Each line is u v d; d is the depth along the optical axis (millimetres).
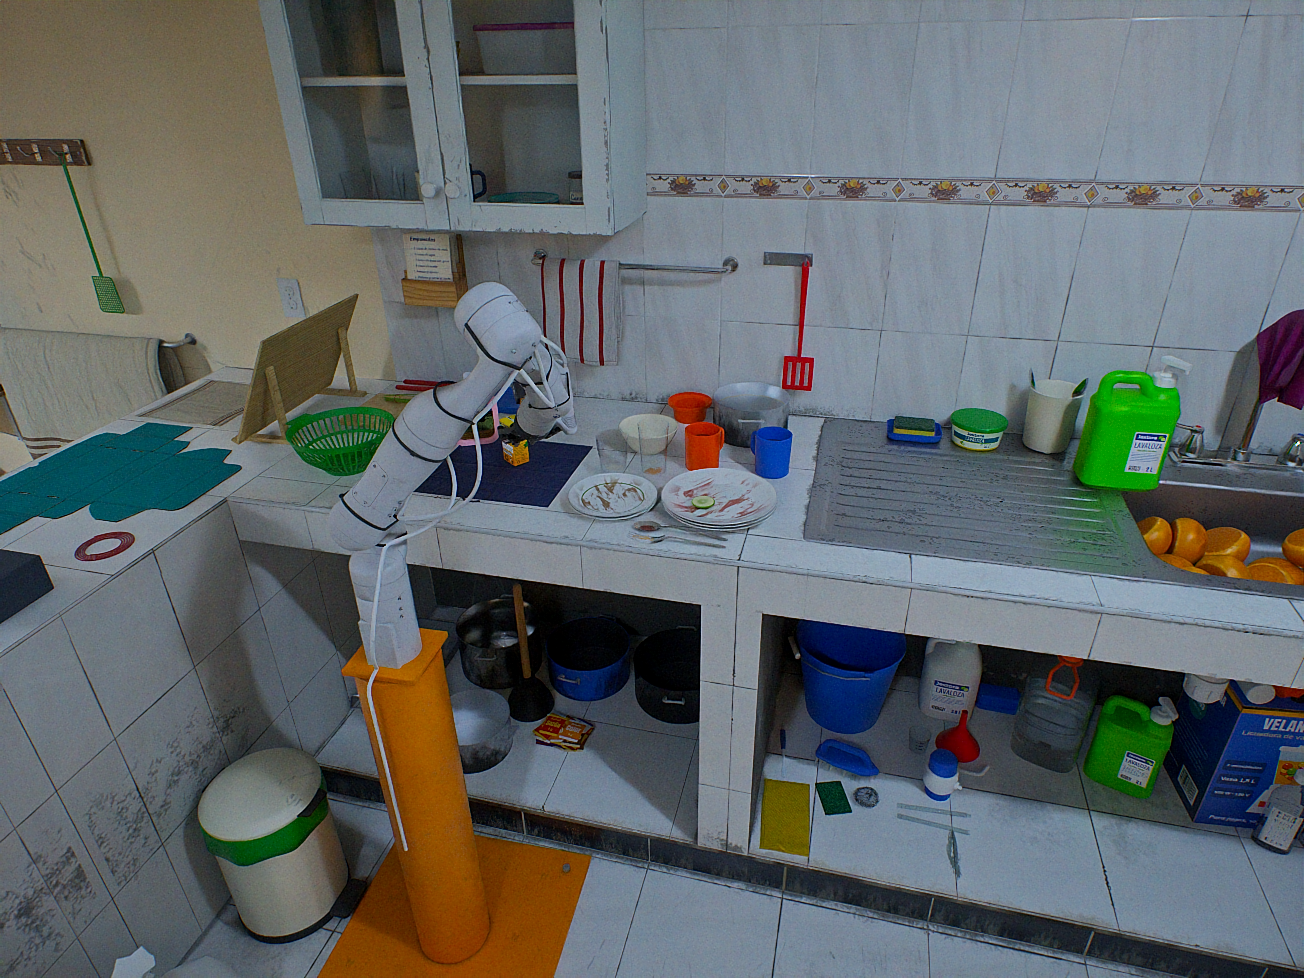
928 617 1491
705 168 1922
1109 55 1628
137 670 1618
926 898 1835
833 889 1898
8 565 1437
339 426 1984
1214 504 1780
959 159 1780
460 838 1649
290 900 1798
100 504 1776
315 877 1823
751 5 1744
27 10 2167
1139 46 1609
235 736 1912
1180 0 1560
